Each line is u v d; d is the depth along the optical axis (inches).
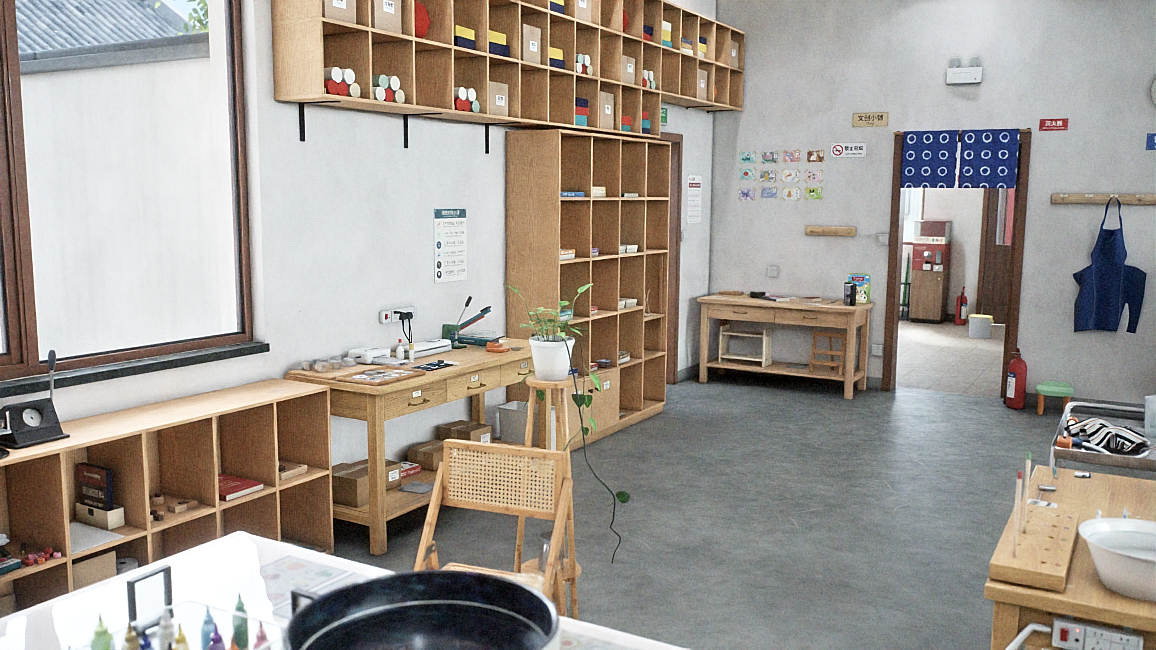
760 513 201.65
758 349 350.38
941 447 255.79
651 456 244.58
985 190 494.91
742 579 167.04
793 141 335.43
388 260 205.19
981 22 301.45
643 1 270.78
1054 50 292.22
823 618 151.95
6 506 138.60
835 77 325.80
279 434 180.45
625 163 274.55
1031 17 294.34
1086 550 99.27
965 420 286.79
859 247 328.10
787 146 336.69
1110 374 294.36
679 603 157.04
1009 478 228.22
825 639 144.78
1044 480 123.62
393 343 208.57
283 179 178.74
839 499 211.37
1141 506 113.56
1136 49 281.62
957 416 291.90
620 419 270.61
